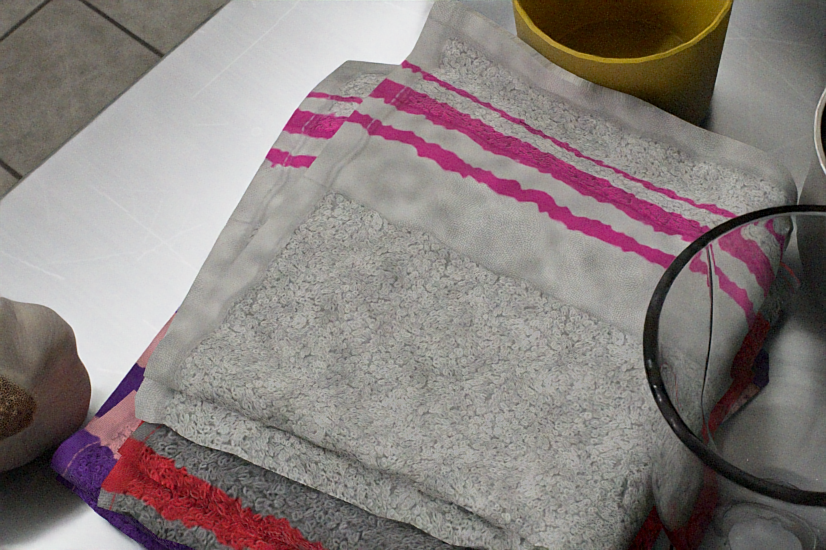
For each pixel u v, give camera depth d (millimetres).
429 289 499
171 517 484
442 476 458
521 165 522
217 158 590
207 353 490
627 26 602
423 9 619
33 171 595
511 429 470
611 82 529
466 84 550
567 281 495
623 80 527
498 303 494
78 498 522
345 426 470
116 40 1750
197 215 577
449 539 465
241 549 478
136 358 548
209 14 1759
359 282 502
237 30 622
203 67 613
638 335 483
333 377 484
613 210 511
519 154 526
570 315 489
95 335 555
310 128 544
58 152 598
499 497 452
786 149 570
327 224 514
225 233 523
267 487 481
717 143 533
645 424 468
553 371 480
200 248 570
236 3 629
